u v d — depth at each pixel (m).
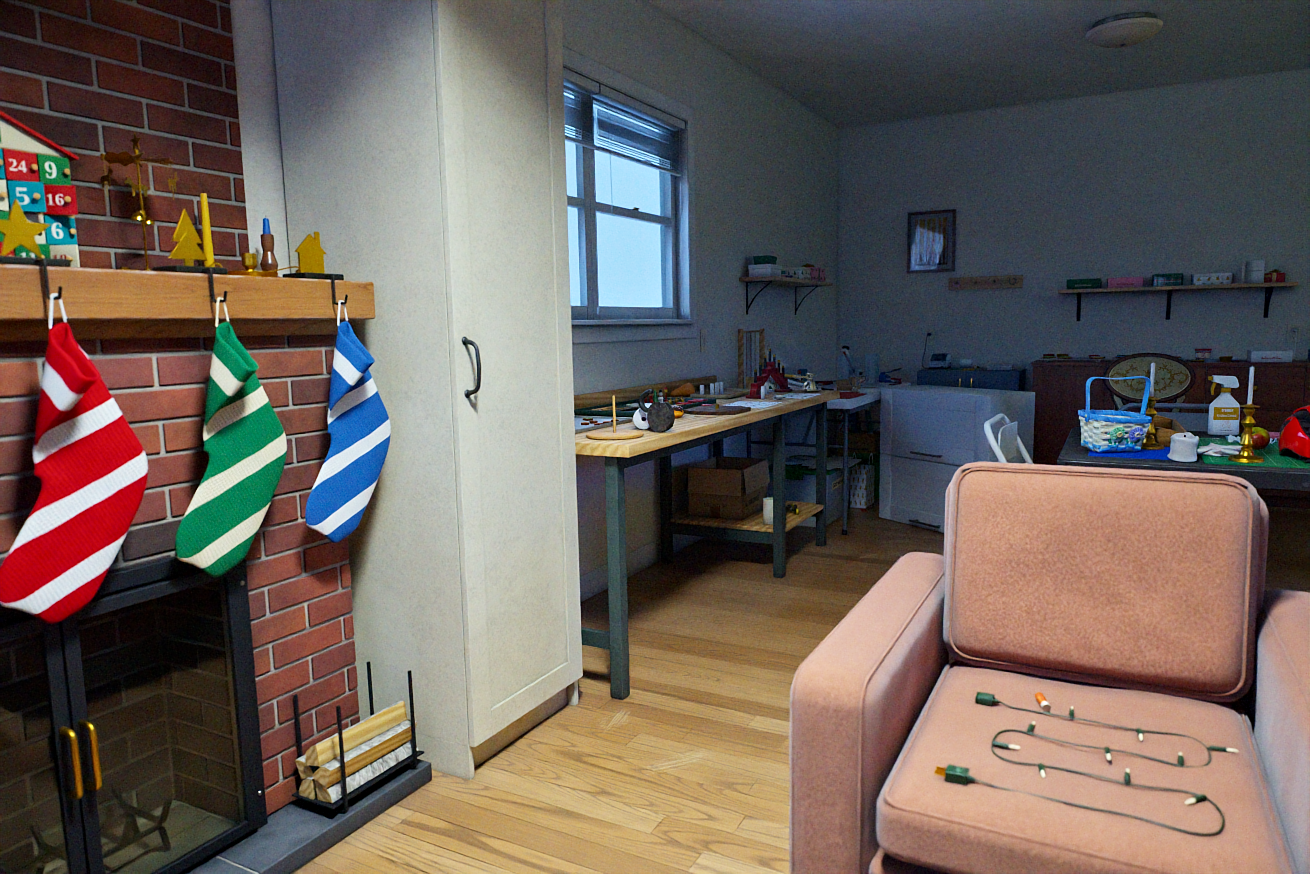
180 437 1.731
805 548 4.395
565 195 2.420
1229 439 2.847
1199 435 3.042
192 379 1.749
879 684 1.379
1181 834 1.179
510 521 2.276
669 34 4.085
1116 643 1.623
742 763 2.253
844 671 1.350
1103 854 1.173
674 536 4.347
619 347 3.802
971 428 4.436
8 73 1.683
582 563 3.612
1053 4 4.031
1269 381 5.052
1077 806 1.252
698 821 1.993
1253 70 5.183
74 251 1.687
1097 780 1.324
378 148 2.080
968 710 1.564
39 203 1.646
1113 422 2.603
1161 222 5.597
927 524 4.683
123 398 1.629
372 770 2.050
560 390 2.439
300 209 2.230
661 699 2.649
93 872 1.583
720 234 4.695
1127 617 1.617
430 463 2.125
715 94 4.563
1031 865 1.204
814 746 1.349
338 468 1.976
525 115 2.258
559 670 2.496
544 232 2.353
